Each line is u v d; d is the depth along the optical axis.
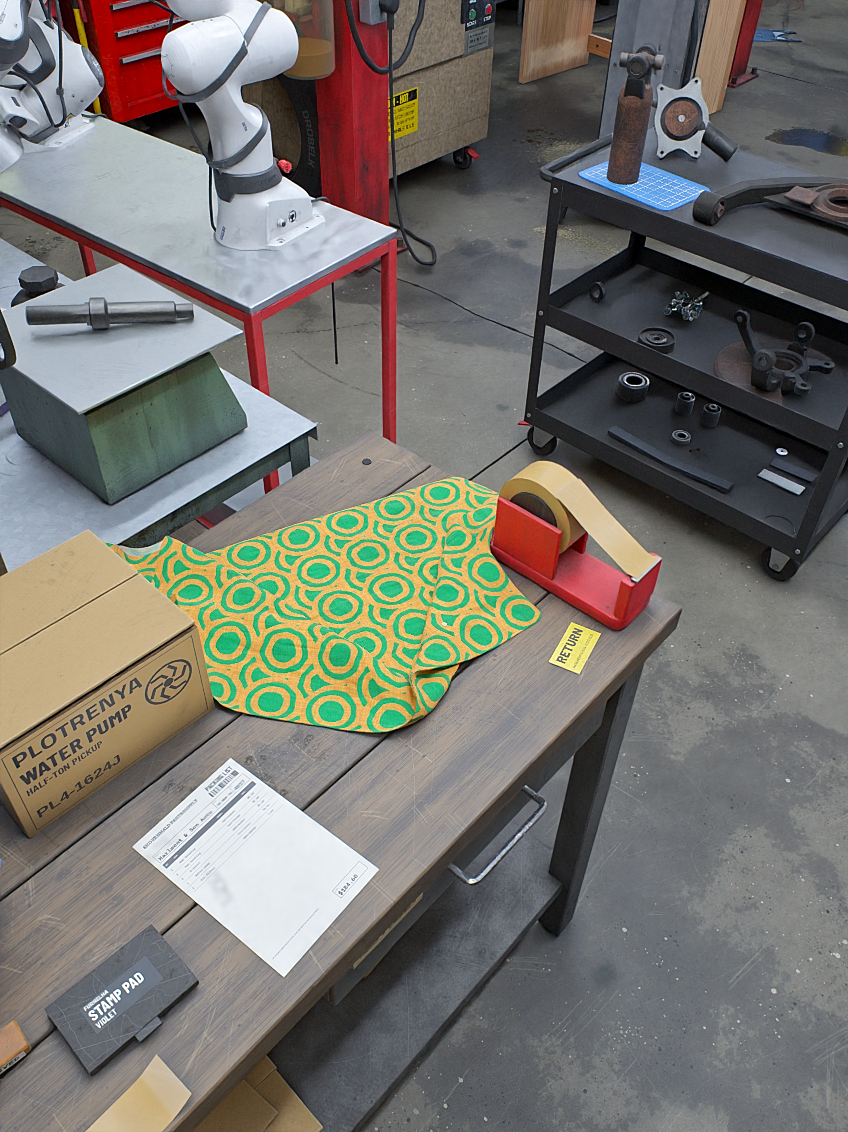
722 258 2.103
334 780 1.062
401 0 3.530
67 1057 0.851
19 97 1.741
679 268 2.708
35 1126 0.812
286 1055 1.475
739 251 2.068
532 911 1.648
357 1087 1.445
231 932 0.935
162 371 1.232
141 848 0.996
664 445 2.710
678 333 2.518
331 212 1.990
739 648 2.348
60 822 1.017
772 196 2.164
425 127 3.987
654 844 1.965
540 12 5.031
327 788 1.056
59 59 1.684
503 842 1.740
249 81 1.697
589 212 2.273
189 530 1.878
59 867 0.980
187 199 2.022
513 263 3.747
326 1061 1.470
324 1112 1.420
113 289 1.378
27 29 1.459
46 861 0.986
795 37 5.913
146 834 1.007
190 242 1.883
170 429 1.325
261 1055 0.884
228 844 1.001
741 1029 1.708
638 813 2.016
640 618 1.242
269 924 0.940
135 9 4.145
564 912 1.743
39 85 1.729
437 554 1.315
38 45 1.690
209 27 1.611
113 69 4.173
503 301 3.535
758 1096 1.630
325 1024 1.509
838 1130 1.595
